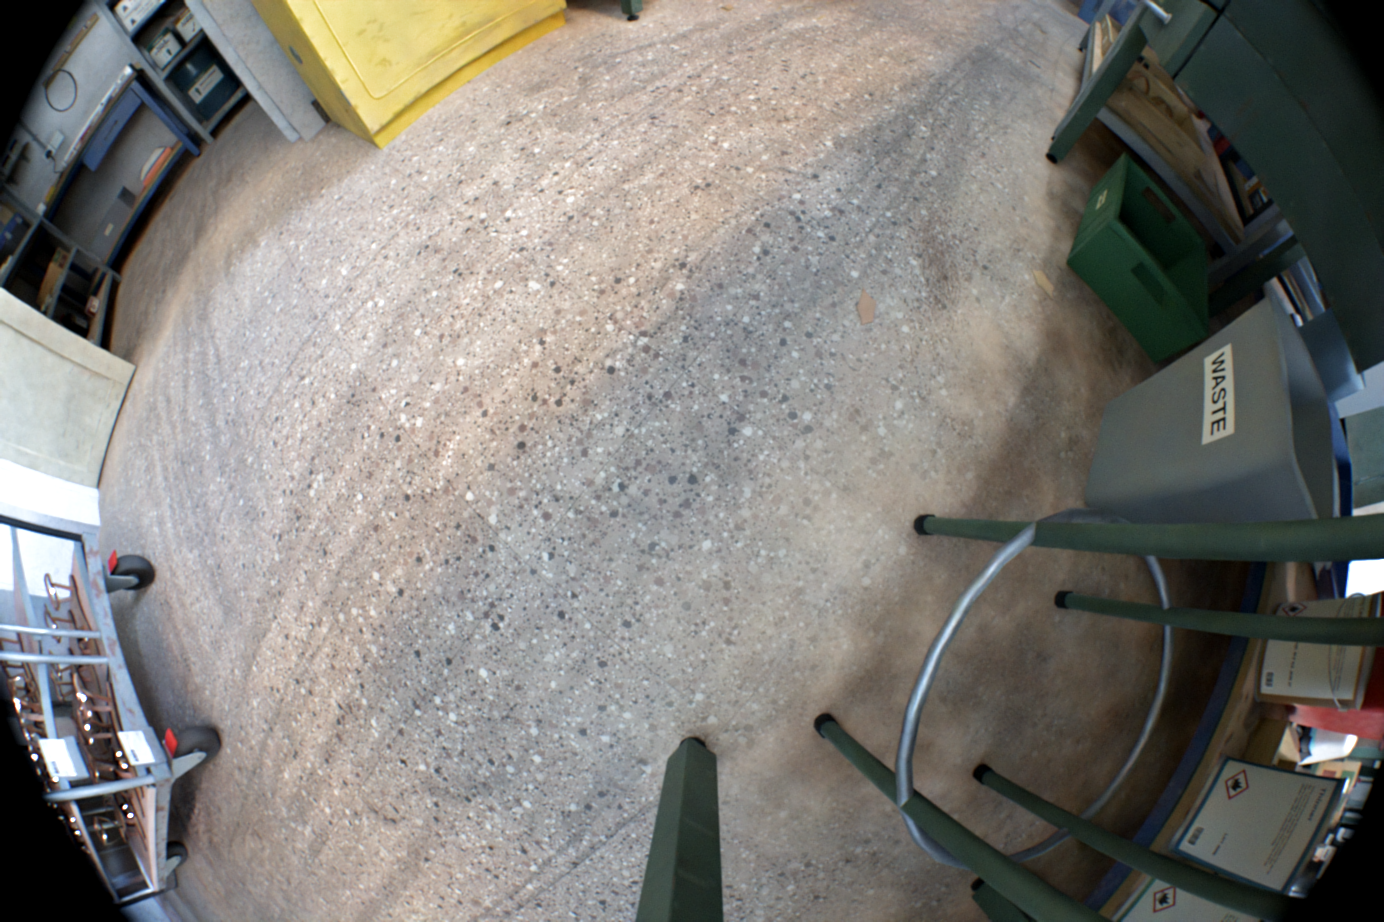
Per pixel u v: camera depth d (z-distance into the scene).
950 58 0.774
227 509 0.475
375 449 0.506
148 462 0.490
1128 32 0.297
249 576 0.448
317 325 0.561
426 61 0.591
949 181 0.630
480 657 0.443
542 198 0.609
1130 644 0.427
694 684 0.441
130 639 0.353
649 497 0.494
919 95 0.705
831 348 0.541
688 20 0.779
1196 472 0.276
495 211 0.605
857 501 0.493
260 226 0.650
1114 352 0.551
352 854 0.326
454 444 0.509
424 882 0.331
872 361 0.537
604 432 0.513
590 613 0.461
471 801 0.387
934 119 0.681
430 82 0.641
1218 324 0.590
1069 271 0.591
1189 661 0.403
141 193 0.653
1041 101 0.755
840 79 0.706
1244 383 0.224
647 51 0.732
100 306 0.542
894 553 0.477
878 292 0.564
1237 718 0.200
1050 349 0.548
